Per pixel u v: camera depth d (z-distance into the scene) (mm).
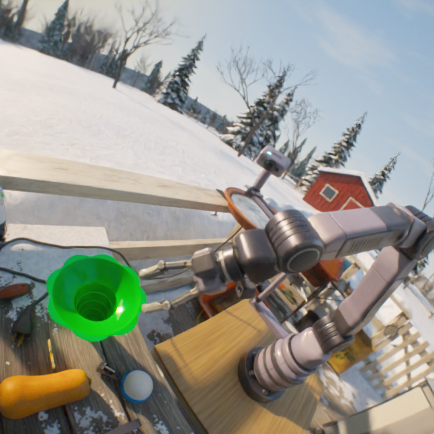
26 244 342
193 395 434
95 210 922
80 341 273
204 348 585
